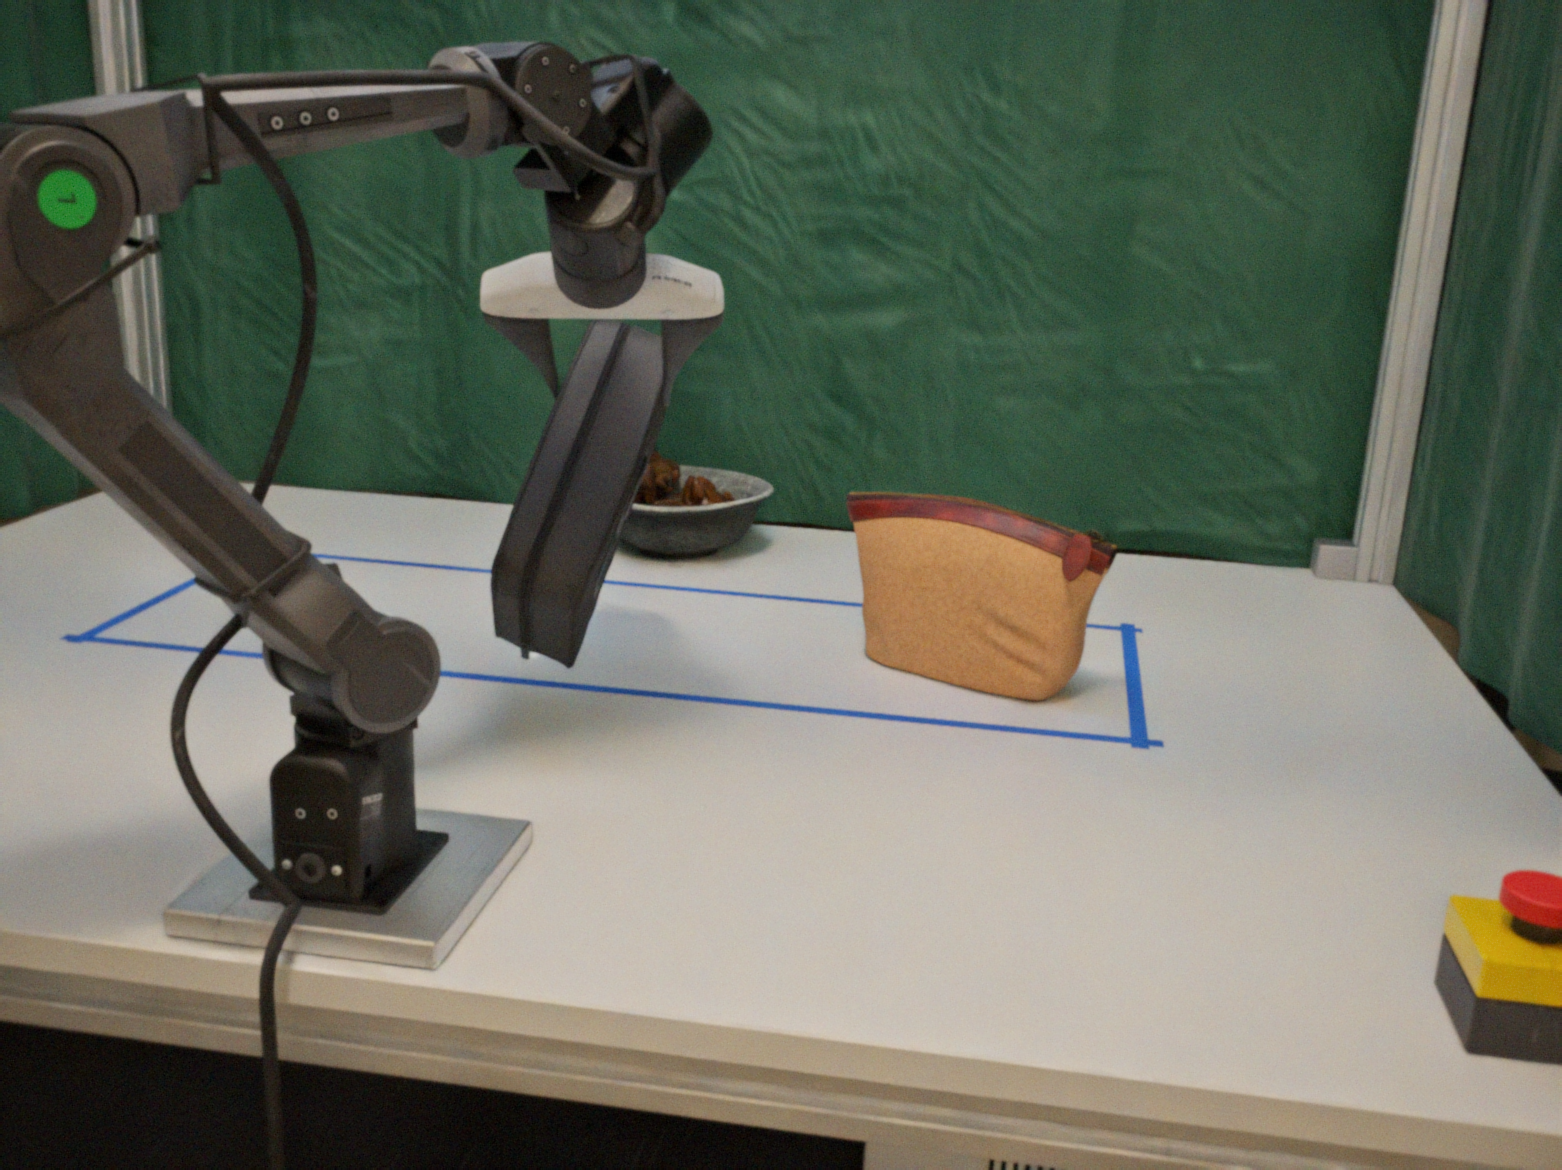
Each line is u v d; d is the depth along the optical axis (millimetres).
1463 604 1422
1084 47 1533
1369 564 1580
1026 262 1596
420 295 1739
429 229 1714
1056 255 1591
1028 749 1104
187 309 1770
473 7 1623
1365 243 1538
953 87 1575
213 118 668
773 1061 746
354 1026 795
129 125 637
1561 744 1136
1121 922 860
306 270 771
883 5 1556
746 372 1688
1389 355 1521
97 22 1648
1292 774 1079
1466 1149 697
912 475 1696
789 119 1610
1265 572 1610
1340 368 1573
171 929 800
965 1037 742
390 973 776
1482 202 1410
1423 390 1524
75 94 1657
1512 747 1147
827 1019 752
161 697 1133
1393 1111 699
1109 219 1580
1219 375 1609
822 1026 746
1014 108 1559
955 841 952
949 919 855
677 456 1740
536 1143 1458
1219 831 982
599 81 864
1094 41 1531
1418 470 1528
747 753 1075
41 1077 1526
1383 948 843
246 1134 1453
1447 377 1470
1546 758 1894
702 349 1692
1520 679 1186
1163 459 1650
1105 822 988
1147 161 1566
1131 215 1581
